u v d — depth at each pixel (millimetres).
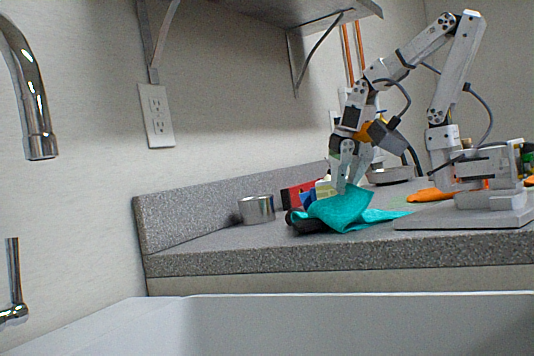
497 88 3496
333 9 1267
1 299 576
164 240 809
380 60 638
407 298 525
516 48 3402
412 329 525
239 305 638
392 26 2628
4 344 572
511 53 3422
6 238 534
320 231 718
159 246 797
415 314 522
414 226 604
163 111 870
